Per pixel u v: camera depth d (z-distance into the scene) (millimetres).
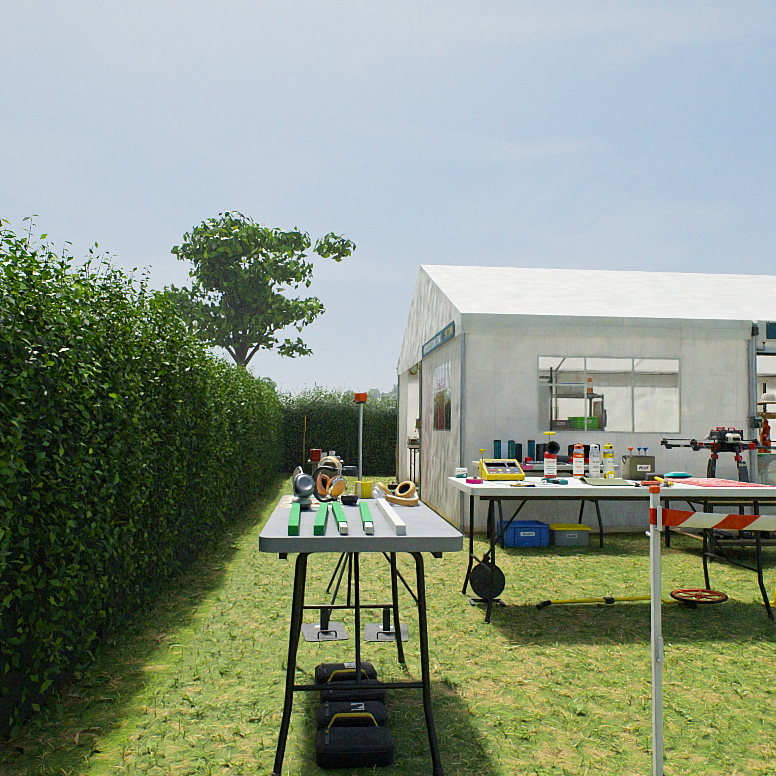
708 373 7059
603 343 6974
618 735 2392
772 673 3024
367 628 3600
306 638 3420
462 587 4567
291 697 2096
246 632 3526
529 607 4078
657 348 7021
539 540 6138
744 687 2855
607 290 8487
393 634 3502
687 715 2531
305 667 3025
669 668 3069
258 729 2406
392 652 3238
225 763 2163
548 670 3023
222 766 2144
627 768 2161
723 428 5911
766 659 3208
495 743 2320
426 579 4793
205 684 2816
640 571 5096
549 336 6929
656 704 1959
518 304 7446
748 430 7061
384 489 2831
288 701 2091
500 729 2427
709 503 5532
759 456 7129
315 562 5291
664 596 4389
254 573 4927
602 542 6116
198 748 2213
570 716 2544
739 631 3648
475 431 6810
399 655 3092
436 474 8376
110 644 3282
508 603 4098
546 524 6196
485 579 4121
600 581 4796
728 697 2715
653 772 1964
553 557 5666
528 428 6860
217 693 2723
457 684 2846
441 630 3597
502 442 6827
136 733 2366
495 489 3722
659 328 6994
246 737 2344
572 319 6918
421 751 2231
